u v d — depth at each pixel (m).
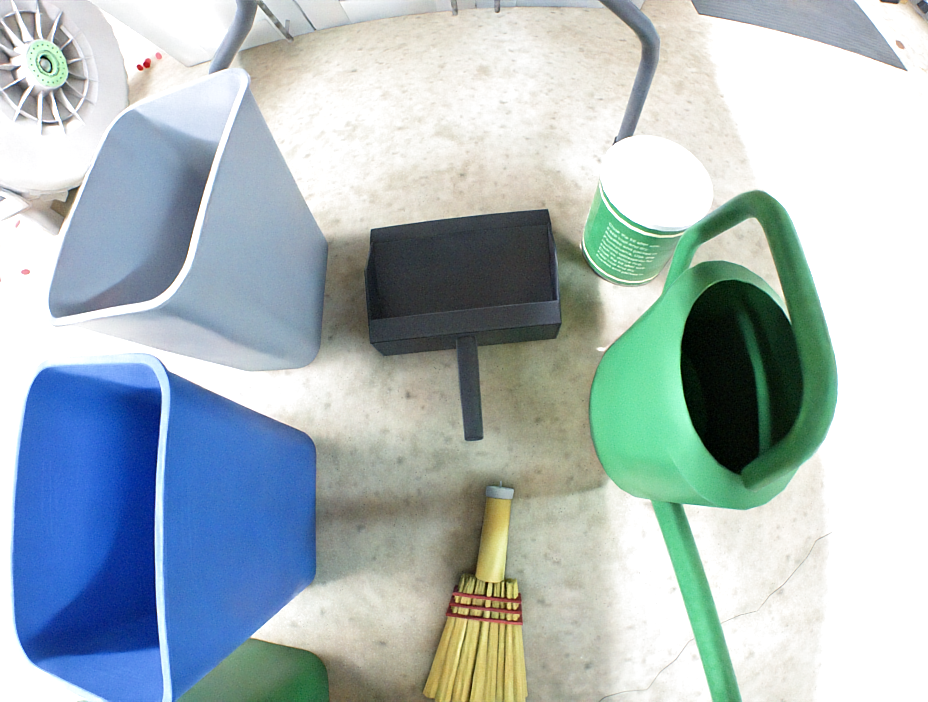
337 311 0.564
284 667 0.375
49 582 0.226
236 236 0.324
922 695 0.349
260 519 0.345
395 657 0.438
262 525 0.347
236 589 0.285
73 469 0.276
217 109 0.355
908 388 0.488
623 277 0.528
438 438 0.512
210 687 0.291
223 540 0.279
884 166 0.607
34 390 0.242
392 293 0.563
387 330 0.486
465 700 0.397
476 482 0.495
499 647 0.415
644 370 0.313
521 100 0.658
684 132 0.629
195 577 0.235
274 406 0.532
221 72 0.318
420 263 0.573
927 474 0.449
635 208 0.405
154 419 0.382
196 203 0.464
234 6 0.617
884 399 0.488
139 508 0.348
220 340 0.364
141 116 0.334
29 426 0.236
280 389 0.538
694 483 0.275
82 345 0.579
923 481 0.447
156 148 0.375
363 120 0.664
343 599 0.460
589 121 0.639
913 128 0.641
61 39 0.485
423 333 0.483
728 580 0.442
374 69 0.705
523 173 0.612
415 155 0.633
